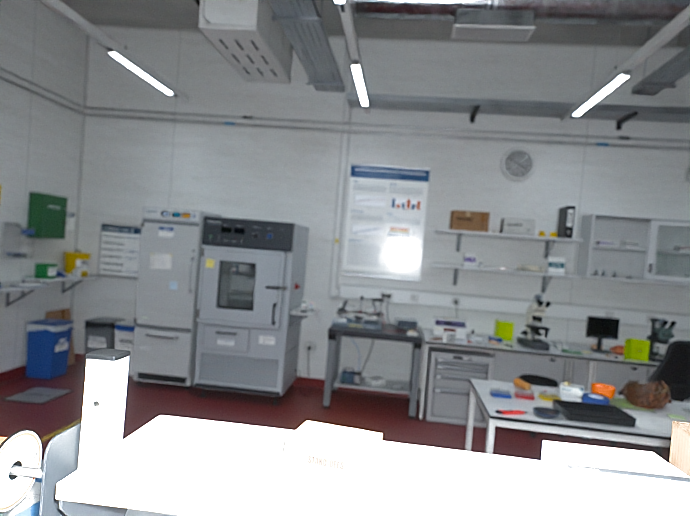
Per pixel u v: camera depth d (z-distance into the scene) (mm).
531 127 5432
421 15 3894
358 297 5578
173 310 5181
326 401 4993
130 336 5587
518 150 5418
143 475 626
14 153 4969
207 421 825
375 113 5598
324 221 5676
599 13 3719
